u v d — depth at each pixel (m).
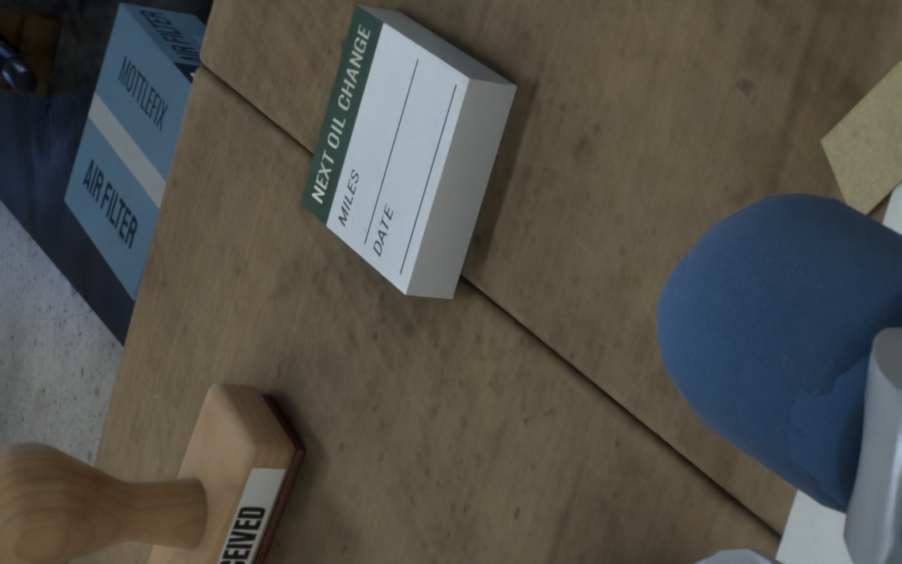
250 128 0.570
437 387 0.480
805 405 0.155
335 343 0.520
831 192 0.376
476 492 0.462
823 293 0.157
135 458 0.612
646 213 0.421
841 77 0.377
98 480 0.518
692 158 0.410
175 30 2.310
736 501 0.393
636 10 0.430
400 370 0.494
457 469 0.470
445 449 0.474
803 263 0.159
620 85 0.432
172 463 0.591
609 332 0.427
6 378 3.340
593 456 0.428
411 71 0.478
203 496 0.533
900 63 0.363
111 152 2.320
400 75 0.482
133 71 2.290
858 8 0.375
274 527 0.535
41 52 2.718
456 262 0.474
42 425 3.198
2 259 3.402
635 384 0.419
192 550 0.537
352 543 0.505
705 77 0.409
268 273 0.553
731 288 0.161
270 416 0.532
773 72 0.392
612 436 0.423
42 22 2.704
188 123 0.603
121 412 0.623
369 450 0.502
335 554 0.511
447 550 0.470
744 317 0.160
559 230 0.445
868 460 0.151
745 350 0.159
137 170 2.257
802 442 0.156
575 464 0.433
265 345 0.551
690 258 0.167
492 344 0.462
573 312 0.438
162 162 2.206
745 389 0.160
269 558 0.539
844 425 0.152
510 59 0.467
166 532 0.529
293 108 0.550
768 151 0.392
